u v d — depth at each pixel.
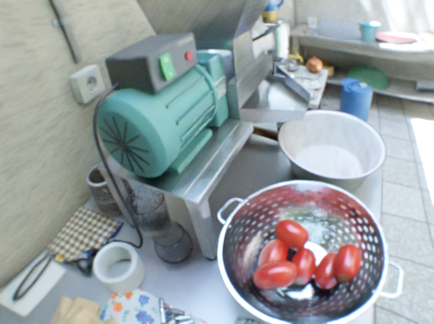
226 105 0.549
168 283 0.485
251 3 0.427
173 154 0.400
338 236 0.477
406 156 1.747
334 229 0.488
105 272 0.491
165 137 0.368
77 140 0.638
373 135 0.631
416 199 1.424
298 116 0.596
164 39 0.389
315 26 2.378
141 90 0.368
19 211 0.508
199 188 0.418
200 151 0.488
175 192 0.414
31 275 0.507
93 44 0.604
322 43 2.125
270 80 0.742
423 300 0.999
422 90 2.056
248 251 0.482
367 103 1.897
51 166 0.573
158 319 0.422
